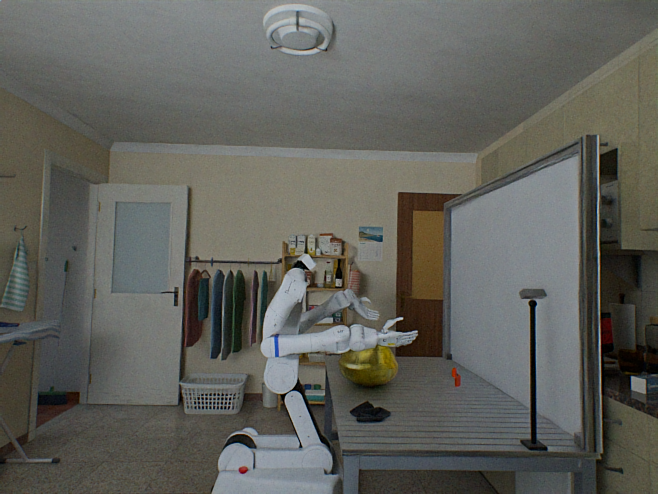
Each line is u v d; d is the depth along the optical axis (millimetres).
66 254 4203
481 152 4233
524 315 1919
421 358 2867
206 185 4278
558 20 2052
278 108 3227
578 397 1534
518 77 2642
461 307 2698
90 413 3757
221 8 2010
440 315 4135
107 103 3224
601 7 1952
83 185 4240
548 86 2761
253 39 2270
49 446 3074
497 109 3157
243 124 3605
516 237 2010
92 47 2406
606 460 1516
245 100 3090
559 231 1670
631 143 1741
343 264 4227
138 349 4009
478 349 2419
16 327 2651
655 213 1647
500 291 2161
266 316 1851
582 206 1479
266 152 4293
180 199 4077
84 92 3033
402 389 2101
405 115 3311
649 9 1965
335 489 1852
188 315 3674
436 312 4134
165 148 4259
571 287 1586
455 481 2678
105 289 4037
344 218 4306
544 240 1773
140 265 4063
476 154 4316
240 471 1895
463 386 2185
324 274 4273
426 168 4358
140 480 2606
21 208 3012
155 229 4079
